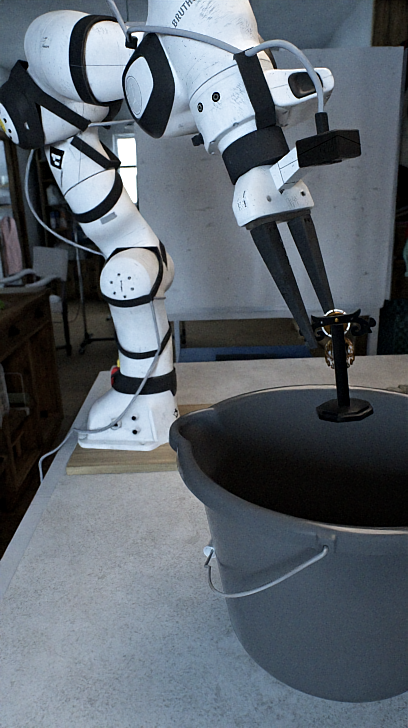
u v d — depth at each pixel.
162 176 2.092
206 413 0.638
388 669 0.487
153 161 2.077
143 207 2.123
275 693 0.541
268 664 0.534
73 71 0.691
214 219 2.125
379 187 2.092
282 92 0.480
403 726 0.503
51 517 0.861
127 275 0.907
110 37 0.682
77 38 0.672
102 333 5.457
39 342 2.924
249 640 0.546
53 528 0.831
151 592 0.687
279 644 0.506
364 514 0.711
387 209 2.125
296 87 0.482
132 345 1.018
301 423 0.711
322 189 2.098
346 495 0.719
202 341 5.016
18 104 0.812
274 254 0.493
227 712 0.523
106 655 0.593
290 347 3.860
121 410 1.053
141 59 0.527
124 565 0.740
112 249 1.033
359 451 0.704
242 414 0.677
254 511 0.428
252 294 2.213
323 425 0.712
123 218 0.972
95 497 0.916
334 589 0.443
